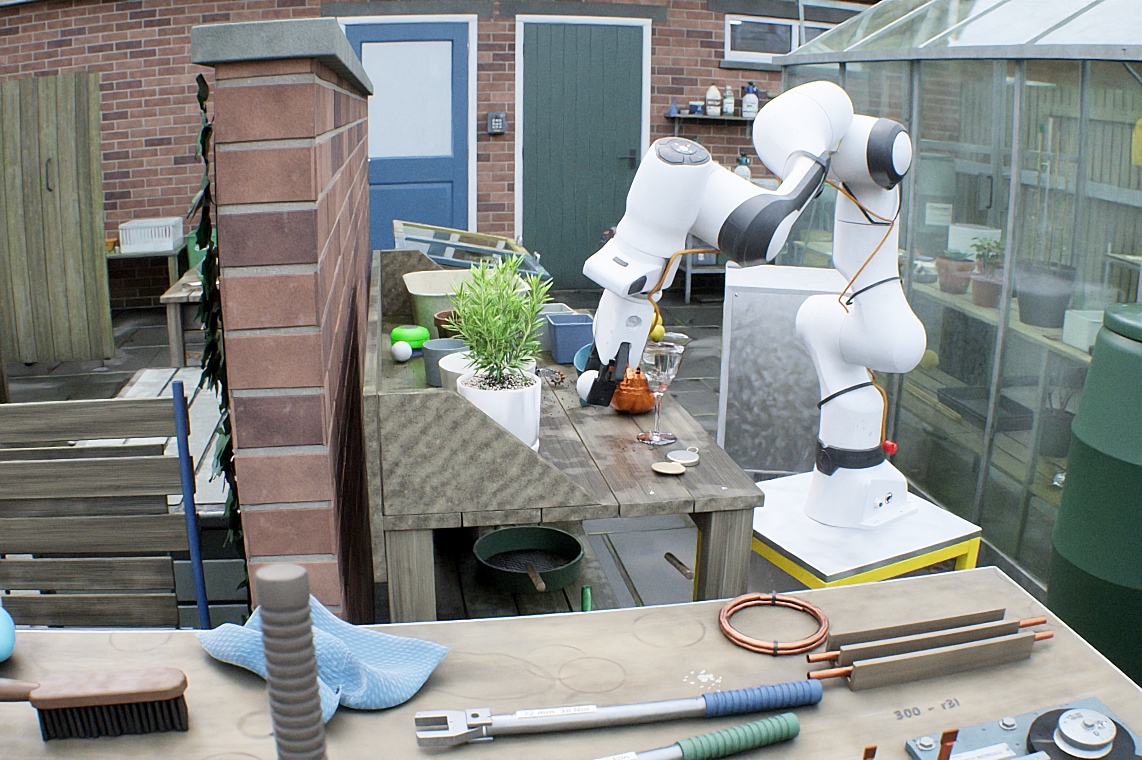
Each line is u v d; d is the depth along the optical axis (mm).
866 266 1558
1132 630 1710
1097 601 1752
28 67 6275
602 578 2352
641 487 1416
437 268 2500
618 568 3070
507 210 7256
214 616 2006
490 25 6823
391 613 1359
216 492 2030
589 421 1703
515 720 836
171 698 808
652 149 1150
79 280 5103
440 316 2099
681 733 847
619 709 851
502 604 2222
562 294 7361
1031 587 2654
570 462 1511
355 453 2077
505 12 6809
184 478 1414
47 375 5186
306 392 1182
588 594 2120
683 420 1713
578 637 1013
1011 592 1082
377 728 848
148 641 966
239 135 1074
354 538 1792
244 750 802
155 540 1443
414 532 1328
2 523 1391
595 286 7543
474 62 6873
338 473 1403
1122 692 857
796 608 1063
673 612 1064
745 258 1202
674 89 7186
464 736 822
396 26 6712
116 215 6745
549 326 2094
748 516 1409
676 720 867
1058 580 1868
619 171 7309
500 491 1323
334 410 1375
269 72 1060
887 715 860
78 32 6278
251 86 1060
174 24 6408
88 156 4903
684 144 1159
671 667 956
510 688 918
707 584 1431
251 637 903
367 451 1275
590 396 1319
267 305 1139
